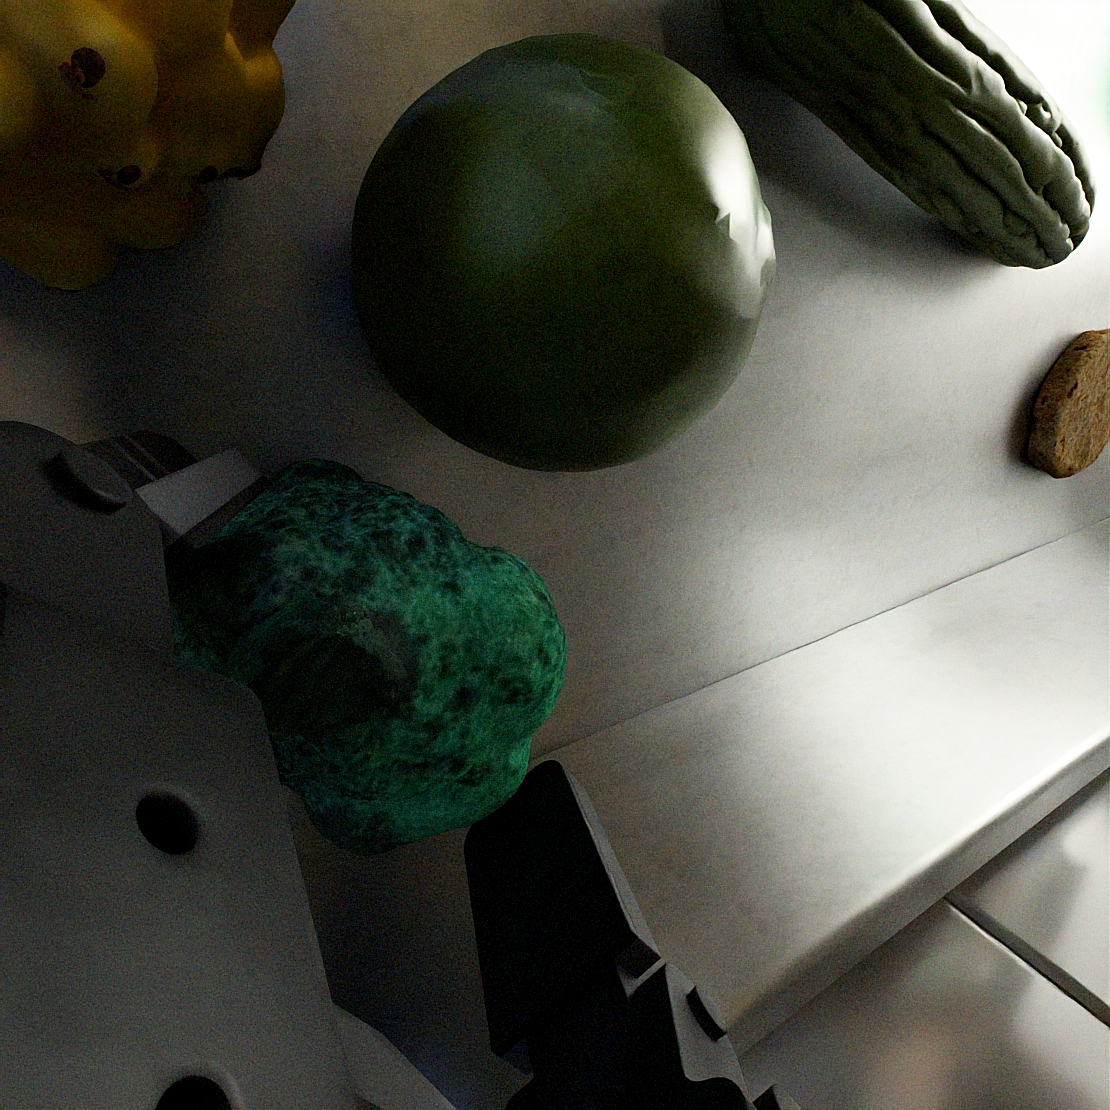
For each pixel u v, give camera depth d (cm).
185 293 11.8
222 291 12.0
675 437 10.8
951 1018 14.6
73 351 11.2
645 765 19.6
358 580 7.9
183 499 5.6
